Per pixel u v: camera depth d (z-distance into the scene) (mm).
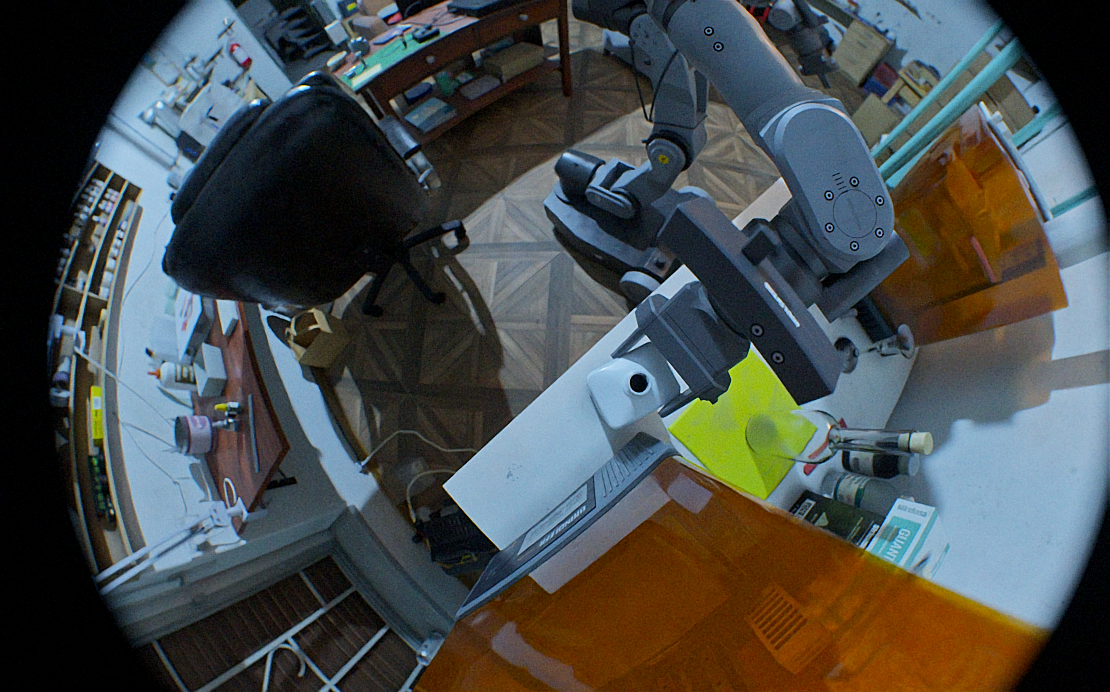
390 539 928
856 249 139
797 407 497
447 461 1184
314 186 364
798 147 131
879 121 962
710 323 246
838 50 1462
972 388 314
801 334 124
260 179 251
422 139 1163
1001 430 203
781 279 137
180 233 171
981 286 252
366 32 1161
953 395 363
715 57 141
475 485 483
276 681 233
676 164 692
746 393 501
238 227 270
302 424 907
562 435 496
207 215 200
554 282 1289
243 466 401
